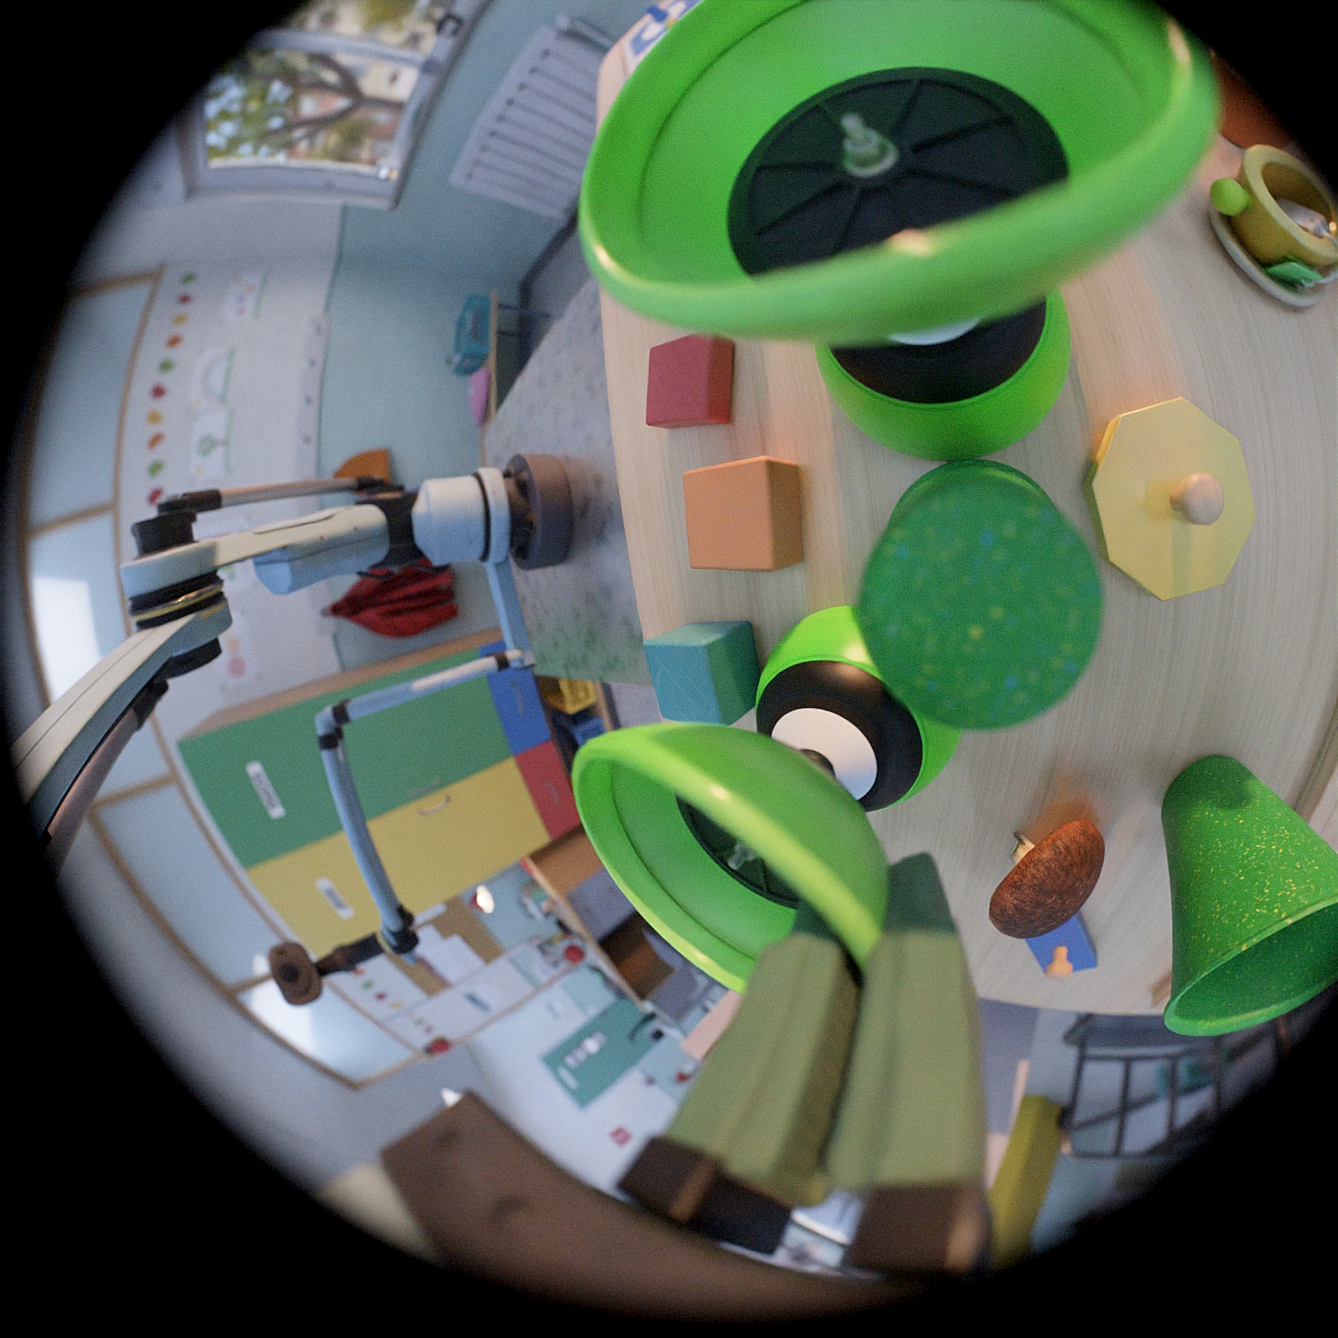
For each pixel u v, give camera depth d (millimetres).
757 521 162
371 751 836
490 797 1173
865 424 136
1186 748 75
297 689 786
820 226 53
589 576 414
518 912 1509
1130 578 89
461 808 1068
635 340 229
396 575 1160
